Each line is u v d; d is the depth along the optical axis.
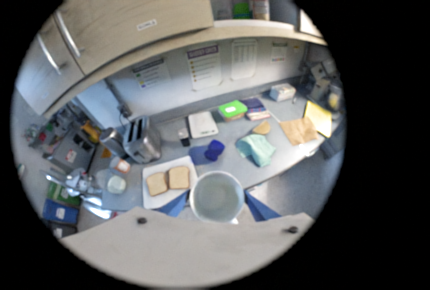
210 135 0.632
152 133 0.589
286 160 0.376
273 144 0.460
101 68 0.248
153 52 0.251
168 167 0.545
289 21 0.186
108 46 0.201
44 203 0.690
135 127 0.579
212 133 0.617
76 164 1.505
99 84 0.554
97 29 0.163
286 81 0.687
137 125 0.587
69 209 0.981
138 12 0.161
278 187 0.850
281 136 0.470
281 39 0.447
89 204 0.906
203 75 0.629
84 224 0.967
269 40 0.466
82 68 0.217
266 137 0.503
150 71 0.566
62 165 1.284
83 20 0.134
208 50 0.521
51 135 1.369
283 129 0.490
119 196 0.485
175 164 0.547
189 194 0.152
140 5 0.150
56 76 0.201
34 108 0.231
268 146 0.458
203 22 0.195
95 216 1.082
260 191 0.913
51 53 0.151
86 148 2.134
